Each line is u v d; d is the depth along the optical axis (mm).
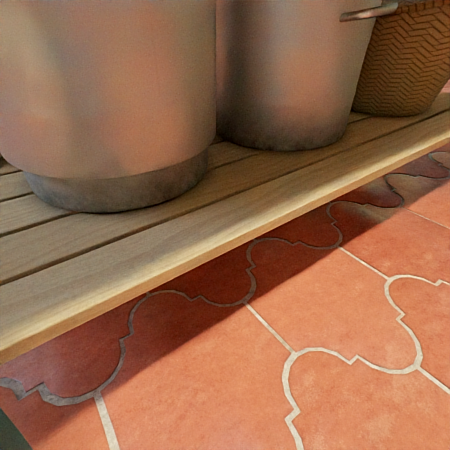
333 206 852
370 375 477
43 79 304
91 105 321
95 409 438
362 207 848
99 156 354
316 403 444
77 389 459
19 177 501
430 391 464
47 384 467
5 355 268
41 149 351
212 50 399
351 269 658
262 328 540
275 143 574
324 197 465
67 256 355
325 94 532
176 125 377
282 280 631
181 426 420
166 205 438
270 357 498
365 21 499
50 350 508
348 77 540
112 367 484
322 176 509
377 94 723
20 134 347
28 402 450
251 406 440
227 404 441
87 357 497
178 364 488
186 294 602
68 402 449
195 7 334
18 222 404
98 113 326
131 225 400
